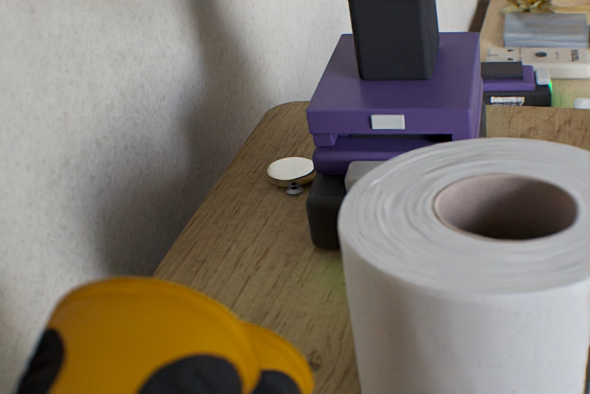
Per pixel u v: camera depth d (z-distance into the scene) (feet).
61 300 0.651
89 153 1.379
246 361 0.631
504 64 4.343
